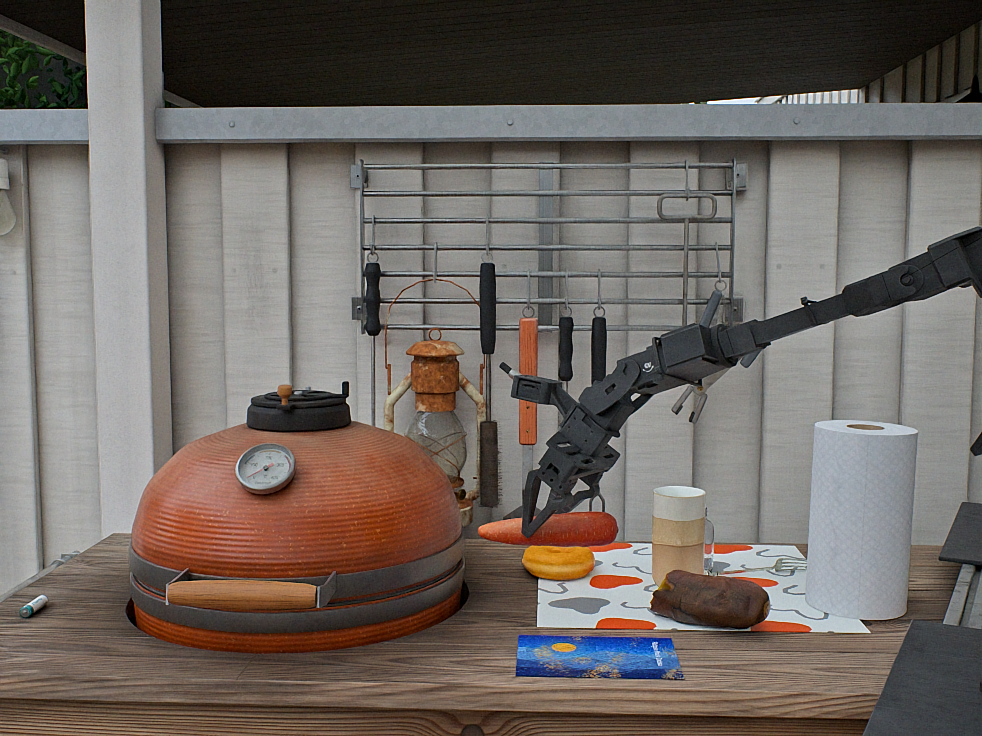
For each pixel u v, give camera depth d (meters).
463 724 1.141
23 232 1.880
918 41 5.415
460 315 1.873
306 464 1.255
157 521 1.262
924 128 1.735
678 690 1.095
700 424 1.869
